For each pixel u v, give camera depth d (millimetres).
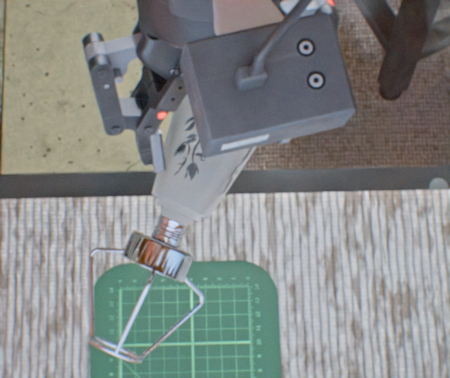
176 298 901
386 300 907
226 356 888
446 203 932
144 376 882
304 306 904
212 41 544
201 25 631
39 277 906
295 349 893
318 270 913
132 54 679
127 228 920
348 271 913
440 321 903
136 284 904
